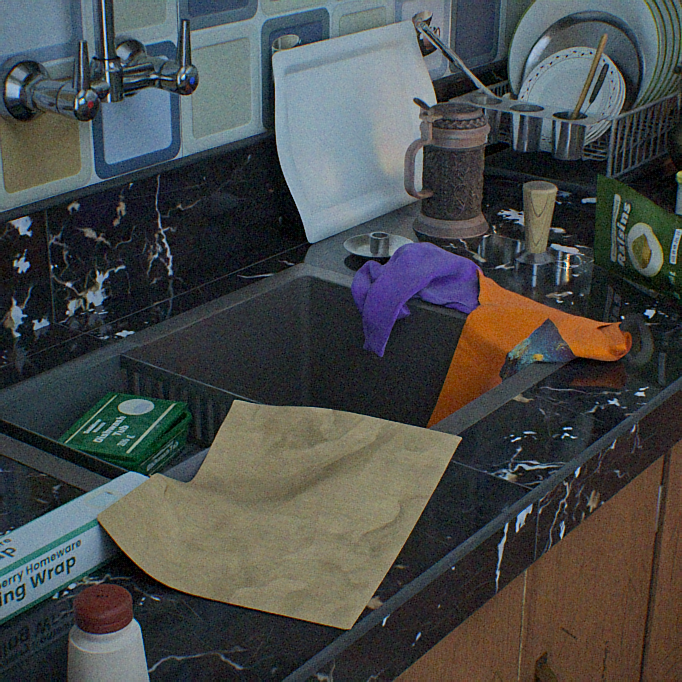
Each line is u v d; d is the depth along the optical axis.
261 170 1.881
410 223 1.997
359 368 1.792
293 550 1.179
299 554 1.175
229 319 1.698
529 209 1.784
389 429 1.379
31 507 1.247
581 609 1.502
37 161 1.582
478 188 1.938
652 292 1.754
